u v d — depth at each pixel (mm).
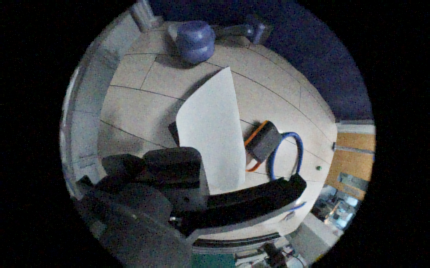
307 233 635
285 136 211
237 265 403
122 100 162
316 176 281
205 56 142
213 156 162
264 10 77
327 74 142
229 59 190
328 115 265
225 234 238
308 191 282
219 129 159
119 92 158
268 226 265
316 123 249
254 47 194
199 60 148
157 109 180
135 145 179
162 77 174
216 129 159
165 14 113
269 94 211
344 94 137
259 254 470
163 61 169
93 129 346
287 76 215
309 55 135
